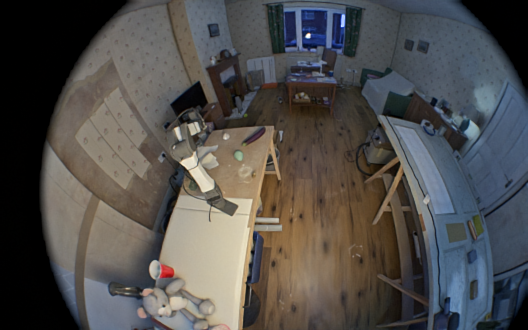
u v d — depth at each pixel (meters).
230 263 0.602
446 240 0.516
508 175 0.433
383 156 1.575
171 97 1.390
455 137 1.144
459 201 0.621
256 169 0.873
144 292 0.272
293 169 1.806
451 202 0.635
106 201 0.685
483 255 0.402
